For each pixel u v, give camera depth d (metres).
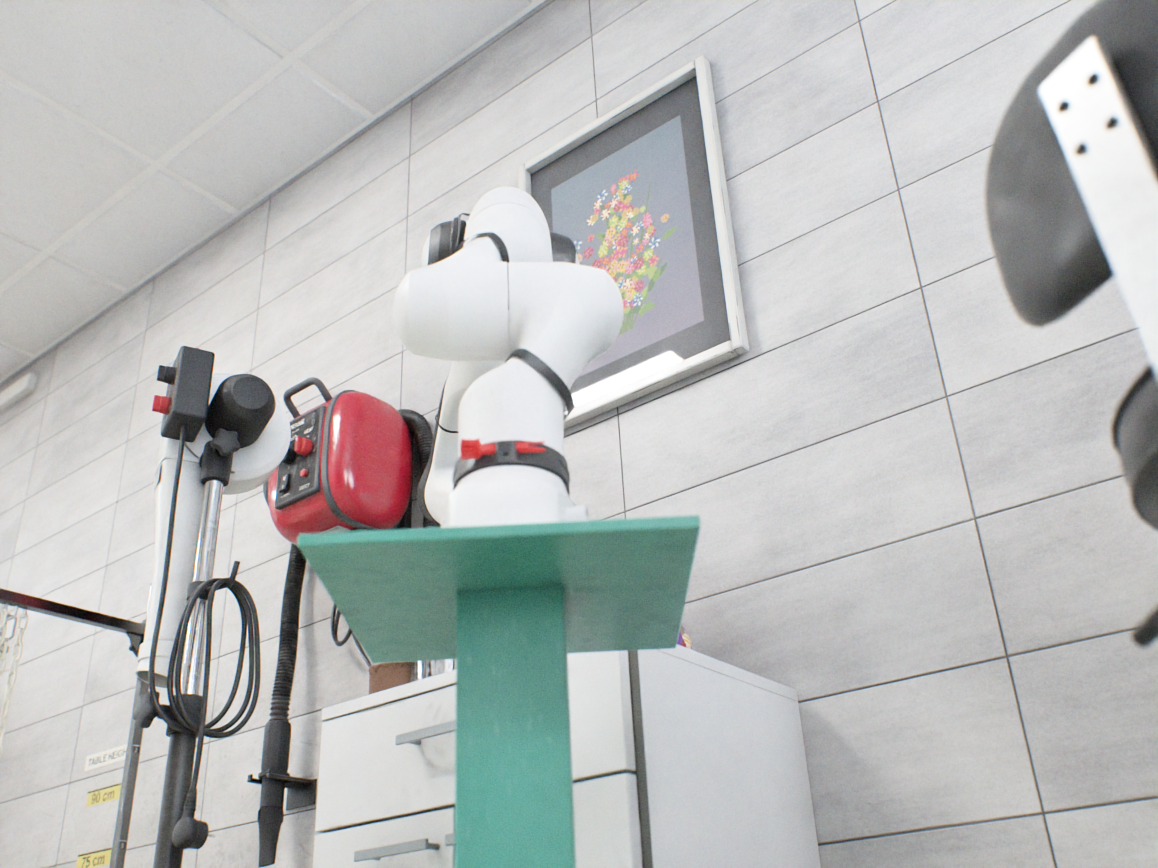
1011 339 1.601
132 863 2.524
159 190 3.210
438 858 1.352
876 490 1.655
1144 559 1.384
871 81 1.939
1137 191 0.642
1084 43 0.706
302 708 2.331
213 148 3.069
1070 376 1.527
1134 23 0.675
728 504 1.818
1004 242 0.785
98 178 3.154
